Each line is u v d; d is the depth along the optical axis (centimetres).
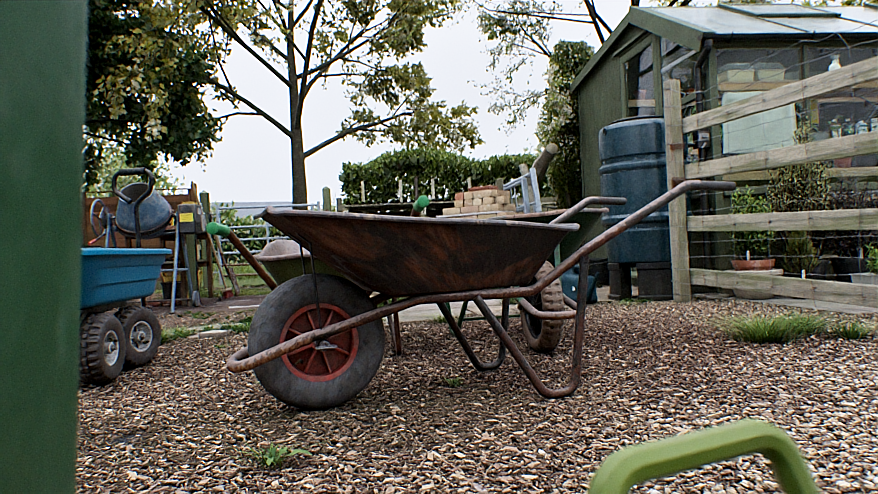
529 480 121.7
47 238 27.8
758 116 470.1
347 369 185.7
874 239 442.6
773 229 364.5
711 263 475.1
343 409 184.7
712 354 239.0
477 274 182.2
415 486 123.1
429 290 179.0
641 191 456.4
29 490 26.2
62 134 29.2
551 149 713.7
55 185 28.5
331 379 184.2
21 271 25.6
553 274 188.0
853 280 390.5
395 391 205.2
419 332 344.9
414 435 157.2
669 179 441.0
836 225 324.3
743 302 422.6
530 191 777.3
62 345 29.2
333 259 183.4
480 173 1050.2
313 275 176.0
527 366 182.2
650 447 28.3
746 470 121.7
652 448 28.2
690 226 435.6
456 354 268.4
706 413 160.9
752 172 474.0
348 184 1024.8
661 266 456.2
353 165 1009.1
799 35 462.5
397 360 260.0
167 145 1134.1
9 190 24.7
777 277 363.8
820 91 330.3
